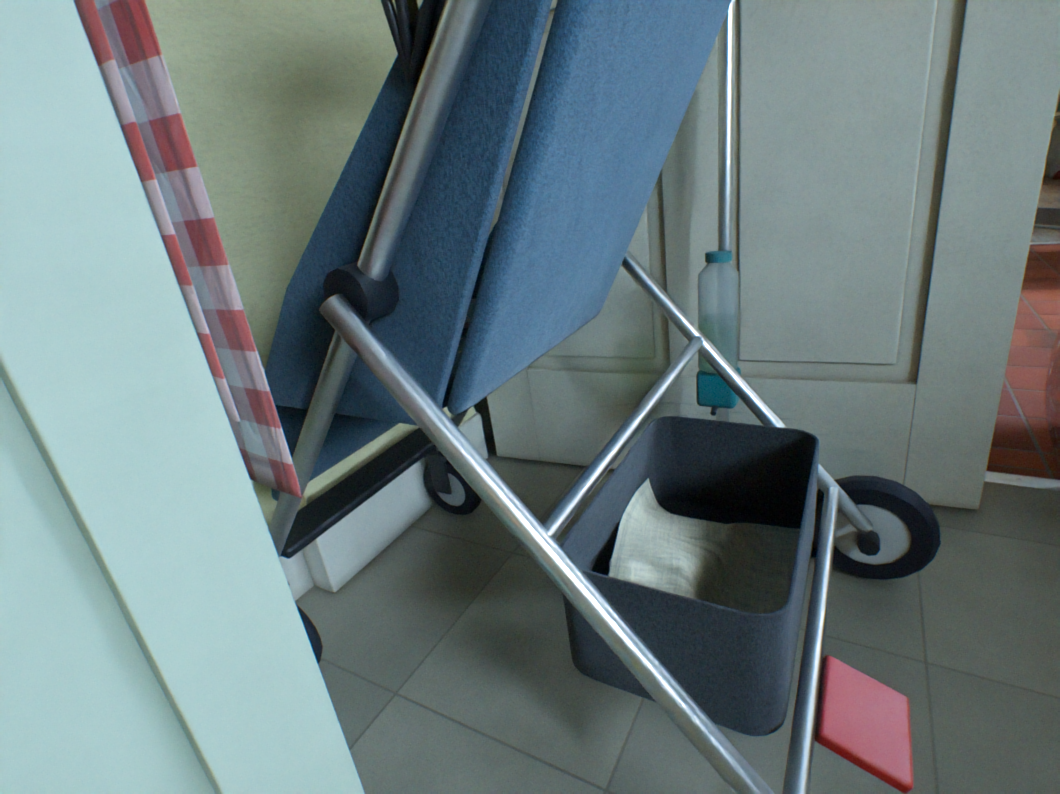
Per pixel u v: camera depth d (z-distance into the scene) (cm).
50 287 18.5
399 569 99.8
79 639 20.7
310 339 53.9
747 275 94.3
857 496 78.8
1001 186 76.1
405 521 109.9
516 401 123.4
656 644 50.1
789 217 88.4
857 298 88.9
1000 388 85.3
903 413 92.3
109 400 20.3
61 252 18.7
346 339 42.2
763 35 80.7
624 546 62.5
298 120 84.0
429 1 34.3
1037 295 189.6
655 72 47.9
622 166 53.3
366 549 101.5
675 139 90.2
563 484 118.5
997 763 58.3
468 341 46.5
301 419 71.3
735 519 76.2
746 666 46.1
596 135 44.2
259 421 35.3
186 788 24.7
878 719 49.1
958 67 73.2
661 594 47.6
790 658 48.9
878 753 46.5
